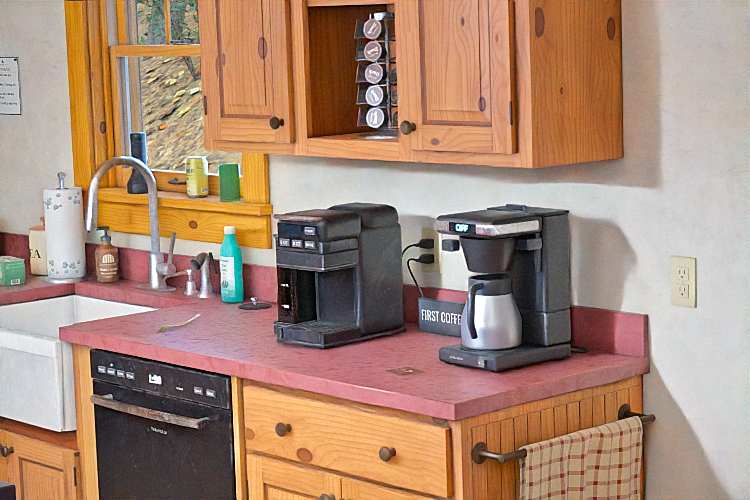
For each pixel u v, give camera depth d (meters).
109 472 4.780
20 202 6.153
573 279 4.322
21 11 6.010
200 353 4.404
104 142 5.791
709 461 4.079
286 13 4.493
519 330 4.118
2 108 6.163
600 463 3.973
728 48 3.912
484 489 3.856
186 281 5.455
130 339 4.630
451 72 4.080
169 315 4.983
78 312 5.660
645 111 4.101
